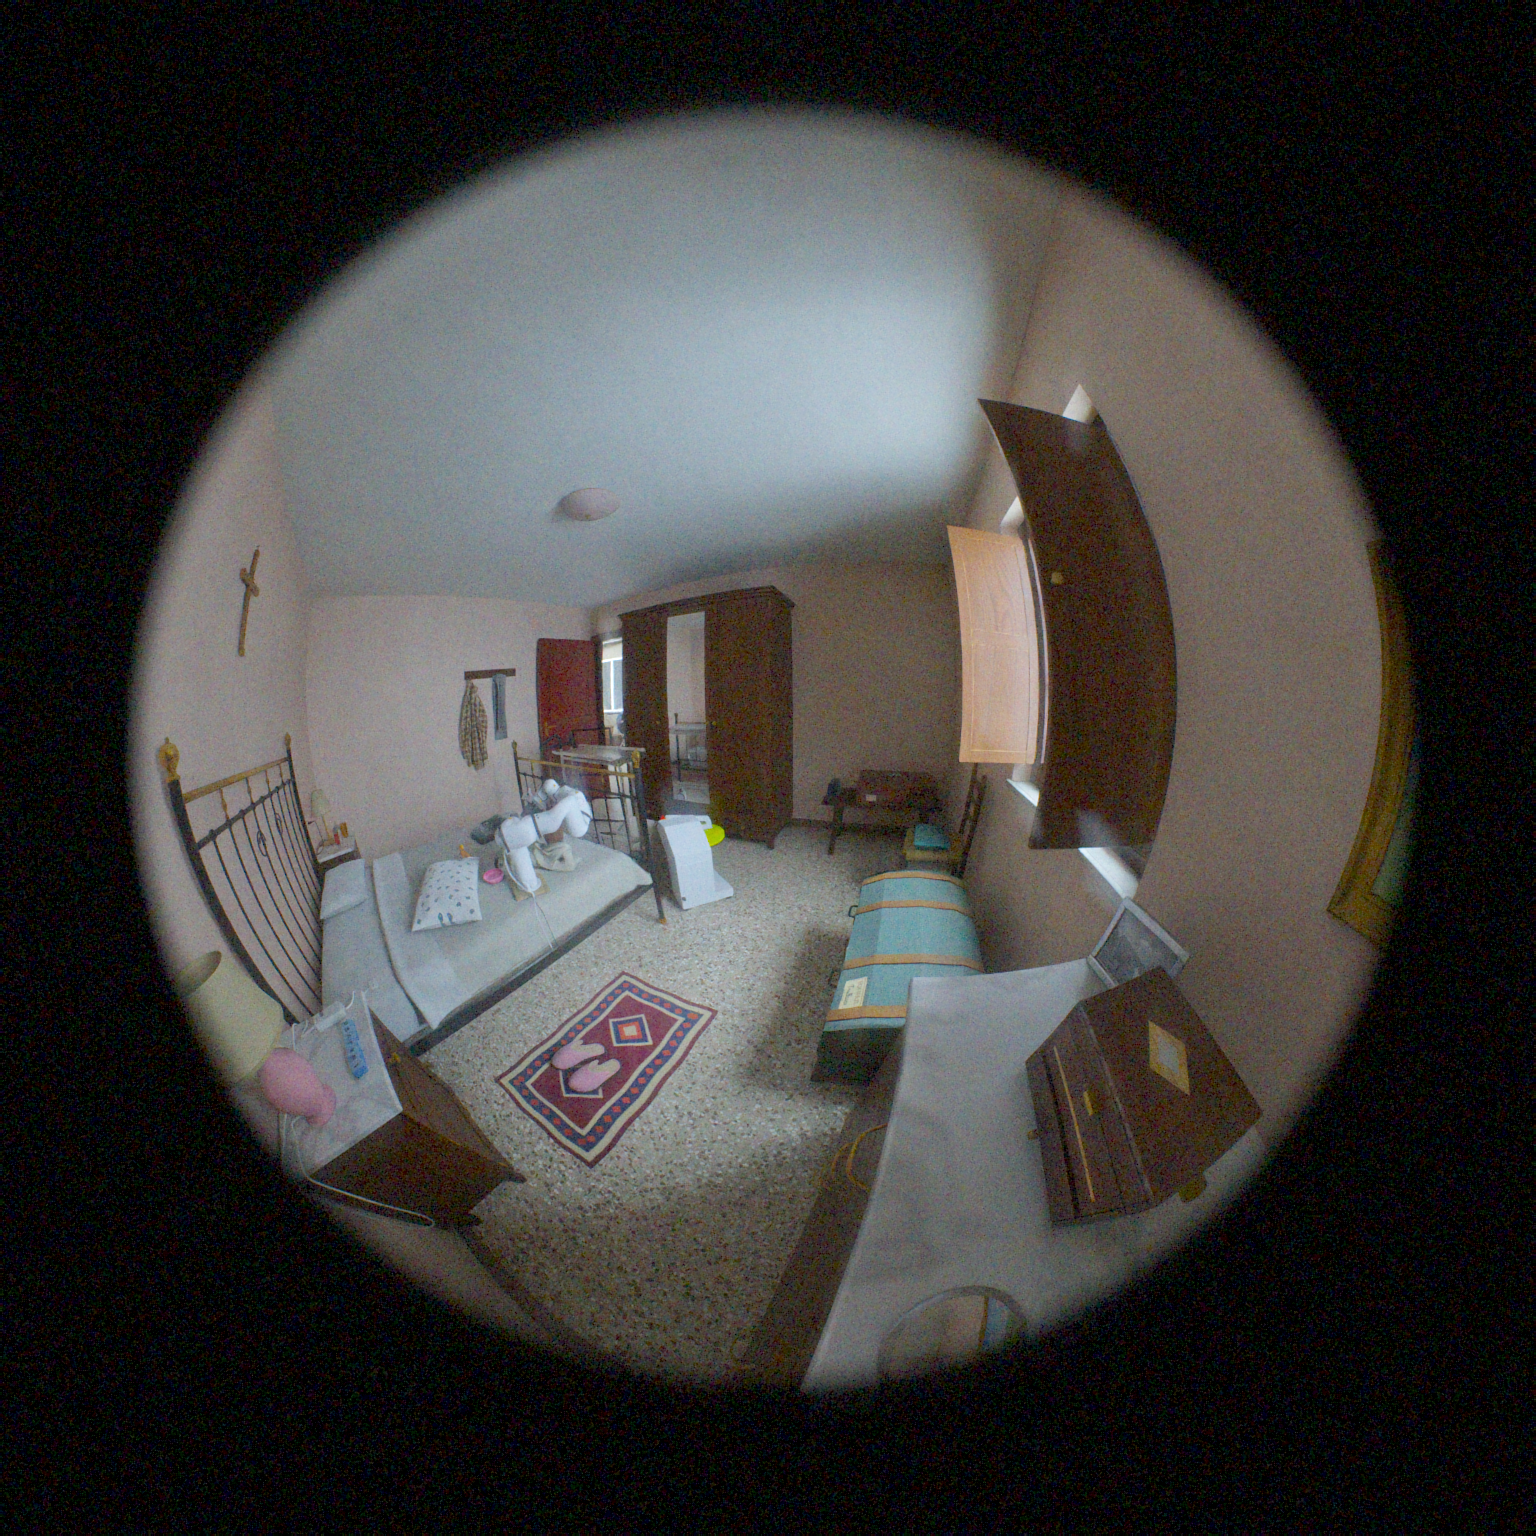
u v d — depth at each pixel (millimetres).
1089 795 408
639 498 1423
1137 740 339
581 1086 528
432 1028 268
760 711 2573
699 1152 386
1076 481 272
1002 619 1062
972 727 1181
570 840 1599
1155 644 279
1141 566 252
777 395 696
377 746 1193
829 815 3178
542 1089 449
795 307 238
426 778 1758
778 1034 995
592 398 521
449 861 907
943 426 724
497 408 326
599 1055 727
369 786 1090
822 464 1213
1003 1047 197
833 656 2916
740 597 2450
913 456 1013
